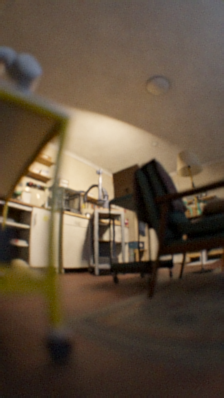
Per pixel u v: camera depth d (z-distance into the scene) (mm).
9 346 227
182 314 510
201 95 1956
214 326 344
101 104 2240
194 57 1341
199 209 2997
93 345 324
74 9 745
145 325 454
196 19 810
